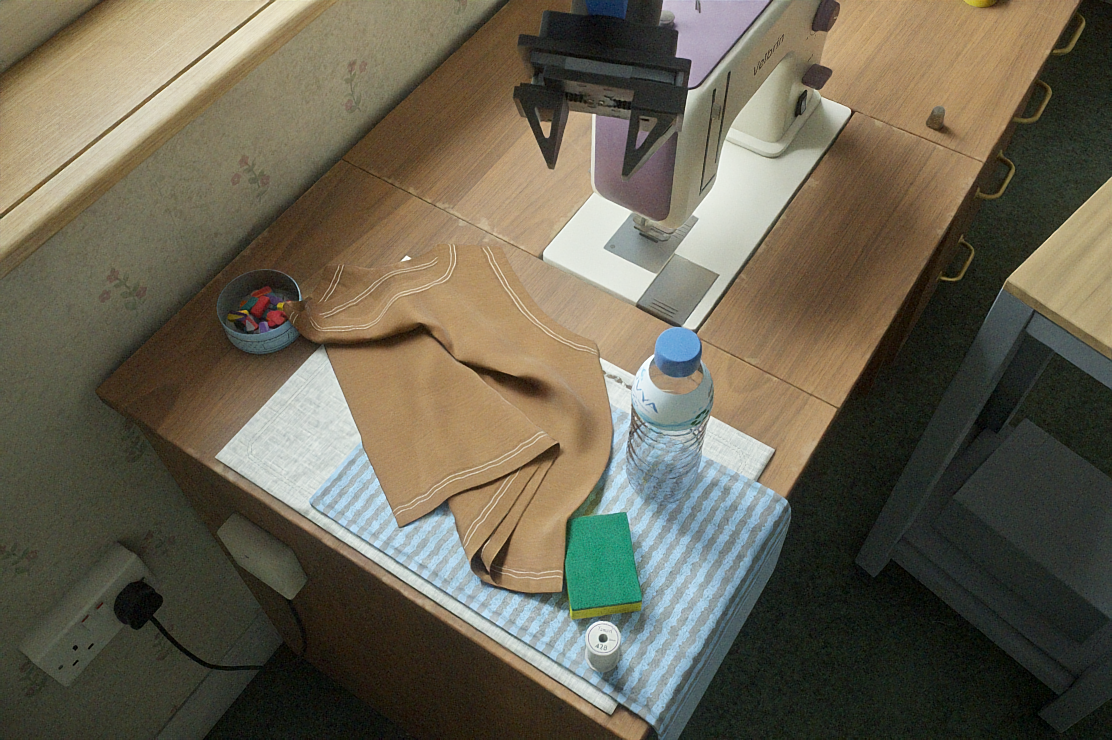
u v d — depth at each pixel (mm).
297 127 1099
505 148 1159
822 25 1036
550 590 848
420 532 894
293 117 1086
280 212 1141
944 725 1523
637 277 1050
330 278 1045
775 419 958
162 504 1201
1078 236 1090
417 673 1149
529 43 629
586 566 849
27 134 882
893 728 1521
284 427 959
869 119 1177
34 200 839
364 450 940
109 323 994
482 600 859
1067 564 1394
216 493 1066
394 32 1167
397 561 882
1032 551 1406
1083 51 2349
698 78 868
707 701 1547
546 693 832
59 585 1109
